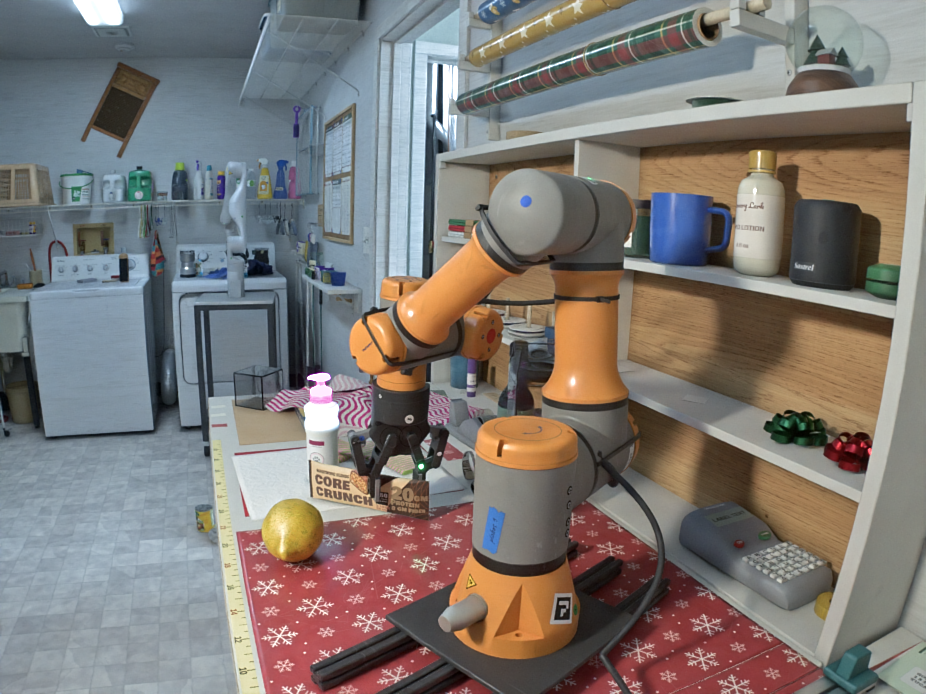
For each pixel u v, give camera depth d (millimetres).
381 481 869
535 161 1306
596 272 593
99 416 3469
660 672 549
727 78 797
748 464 811
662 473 986
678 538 817
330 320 3514
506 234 532
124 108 3862
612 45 831
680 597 676
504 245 537
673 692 519
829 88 548
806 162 686
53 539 2296
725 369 848
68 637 1719
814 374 703
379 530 833
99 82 3760
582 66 913
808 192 689
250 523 830
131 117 3892
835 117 545
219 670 1682
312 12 2403
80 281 3590
